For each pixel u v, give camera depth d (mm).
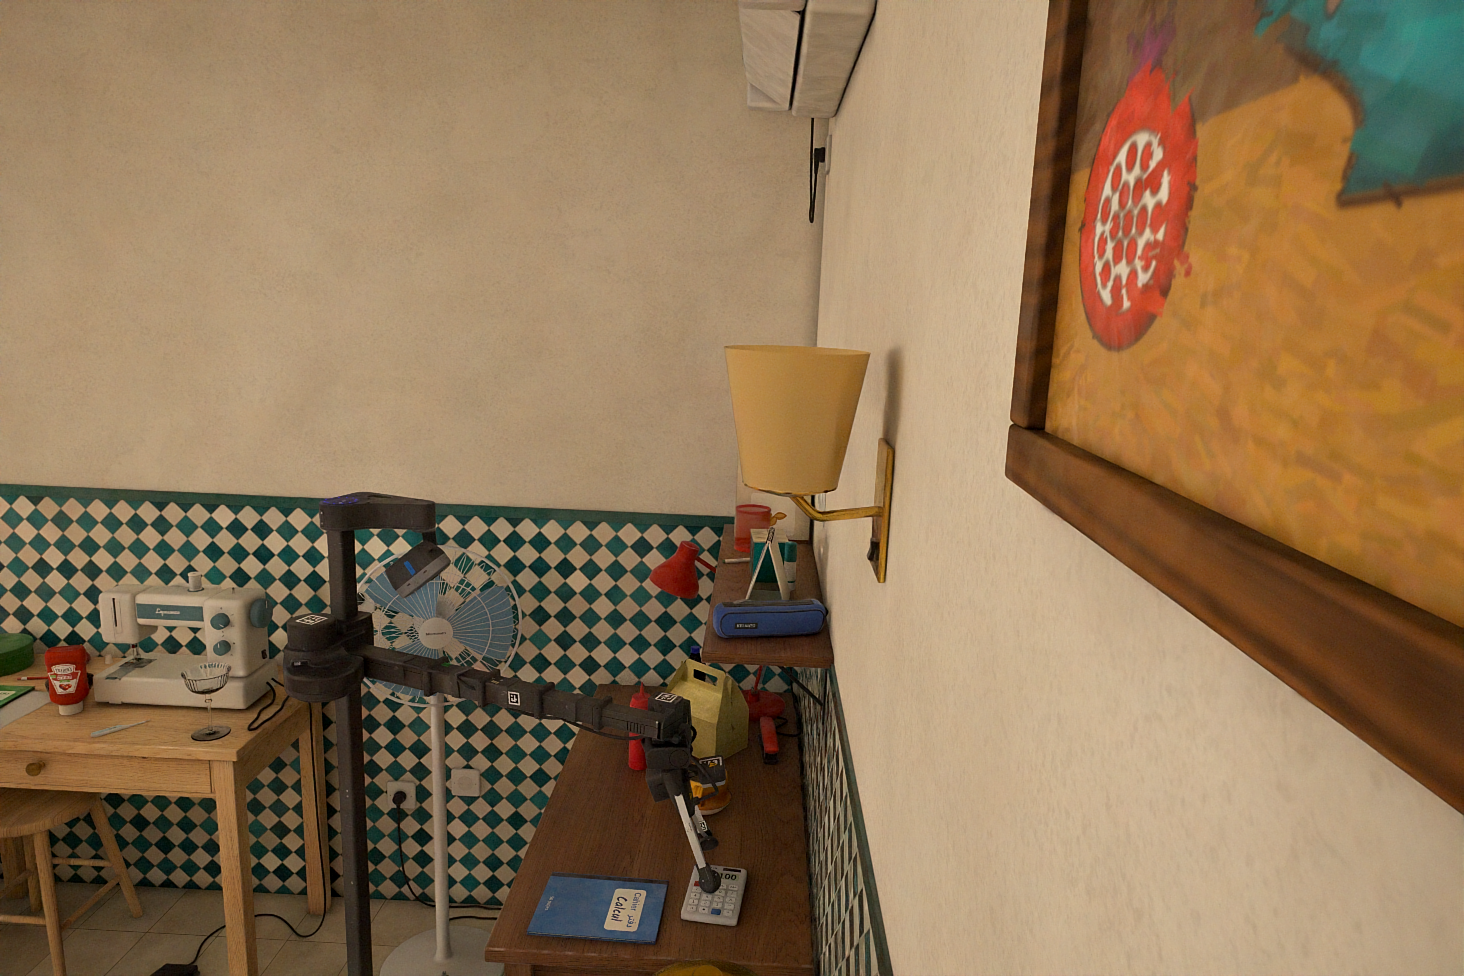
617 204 2414
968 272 655
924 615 763
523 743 2715
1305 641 208
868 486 1184
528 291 2464
